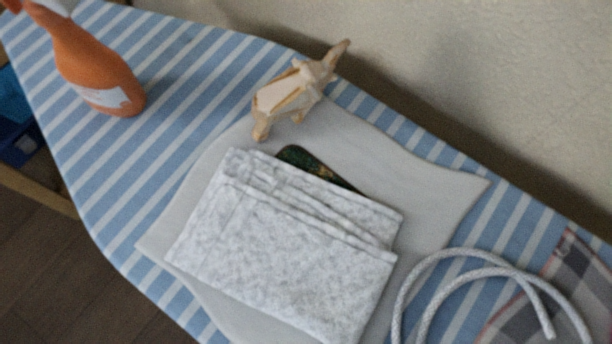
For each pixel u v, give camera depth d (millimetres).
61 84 550
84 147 515
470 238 474
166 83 551
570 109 457
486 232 476
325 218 467
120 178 500
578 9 367
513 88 486
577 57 403
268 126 495
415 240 471
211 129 525
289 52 570
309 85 457
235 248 450
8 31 584
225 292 438
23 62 564
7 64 1315
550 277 456
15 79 1315
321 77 468
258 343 430
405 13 501
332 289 434
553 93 455
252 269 442
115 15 595
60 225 1367
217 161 507
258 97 478
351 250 450
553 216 484
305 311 420
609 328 437
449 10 456
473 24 451
